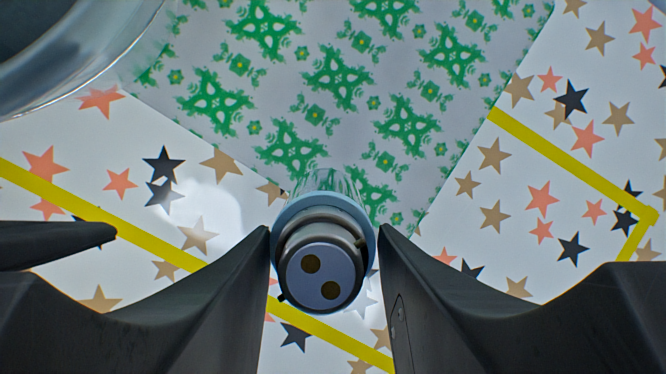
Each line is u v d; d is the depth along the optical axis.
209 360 0.080
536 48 0.536
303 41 0.490
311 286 0.122
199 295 0.086
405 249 0.116
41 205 0.466
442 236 0.538
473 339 0.068
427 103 0.517
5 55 0.444
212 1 0.472
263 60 0.485
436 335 0.084
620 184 0.569
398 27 0.504
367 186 0.515
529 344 0.050
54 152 0.464
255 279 0.122
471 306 0.076
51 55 0.207
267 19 0.482
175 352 0.066
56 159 0.465
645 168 0.573
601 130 0.559
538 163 0.549
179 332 0.068
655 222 0.582
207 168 0.489
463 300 0.081
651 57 0.561
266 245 0.140
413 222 0.527
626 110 0.562
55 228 0.099
